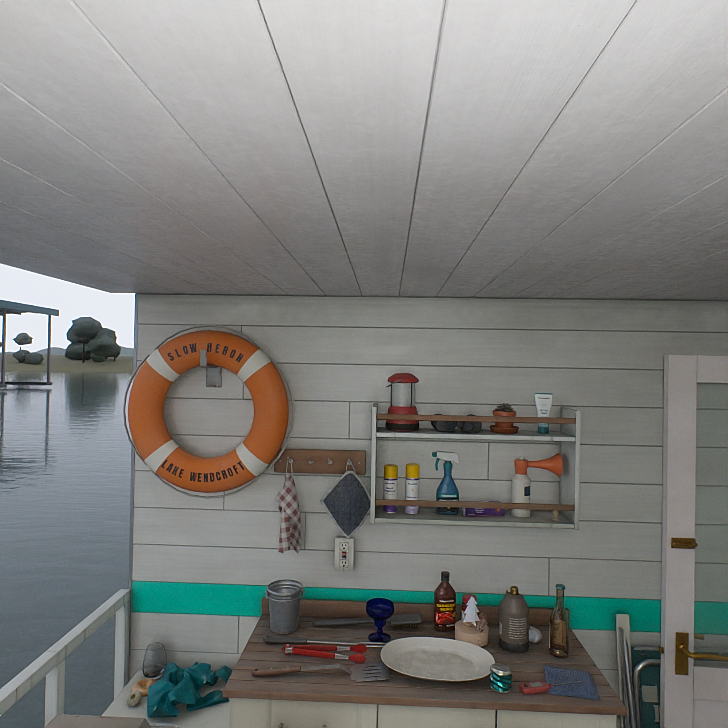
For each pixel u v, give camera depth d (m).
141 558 2.126
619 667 1.987
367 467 2.090
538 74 0.501
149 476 2.128
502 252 1.268
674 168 0.725
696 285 1.698
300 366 2.106
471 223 1.019
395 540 2.082
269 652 1.806
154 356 2.032
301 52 0.472
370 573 2.086
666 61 0.476
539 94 0.537
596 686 1.644
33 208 0.970
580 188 0.813
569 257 1.309
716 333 2.037
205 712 1.850
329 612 2.067
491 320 2.075
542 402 1.982
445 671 1.703
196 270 1.586
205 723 1.793
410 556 2.079
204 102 0.566
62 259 1.452
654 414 2.044
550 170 0.741
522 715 1.587
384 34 0.445
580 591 2.049
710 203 0.873
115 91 0.546
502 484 2.067
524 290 1.871
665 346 2.045
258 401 2.011
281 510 2.086
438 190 0.833
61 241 1.233
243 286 1.894
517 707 1.555
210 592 2.113
